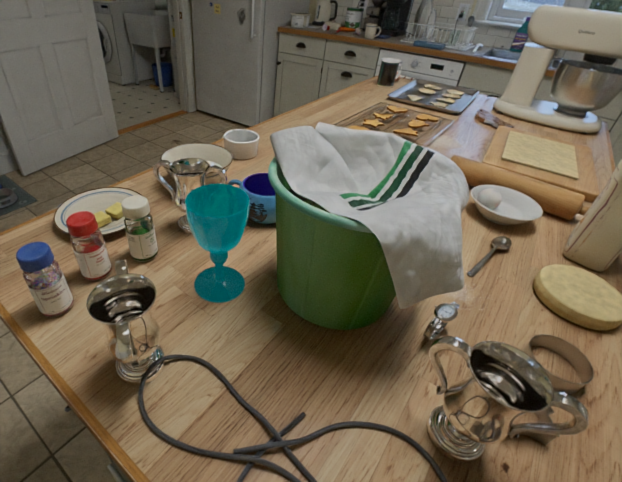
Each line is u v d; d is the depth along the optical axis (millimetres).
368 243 353
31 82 2417
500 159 868
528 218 659
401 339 454
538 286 516
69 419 1230
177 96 4249
